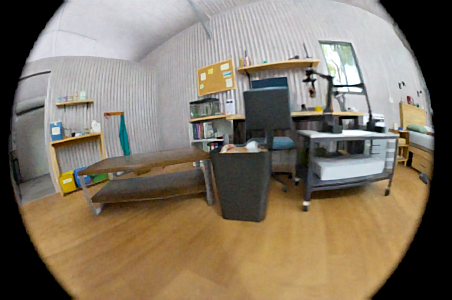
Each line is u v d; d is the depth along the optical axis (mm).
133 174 1980
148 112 2799
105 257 373
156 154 1208
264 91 997
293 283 295
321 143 1579
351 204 648
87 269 204
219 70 2139
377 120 832
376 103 998
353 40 905
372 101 1037
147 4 1300
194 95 2504
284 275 356
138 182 1219
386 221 260
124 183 1178
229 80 2094
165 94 2878
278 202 990
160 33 2322
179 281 372
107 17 1131
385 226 236
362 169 632
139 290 258
